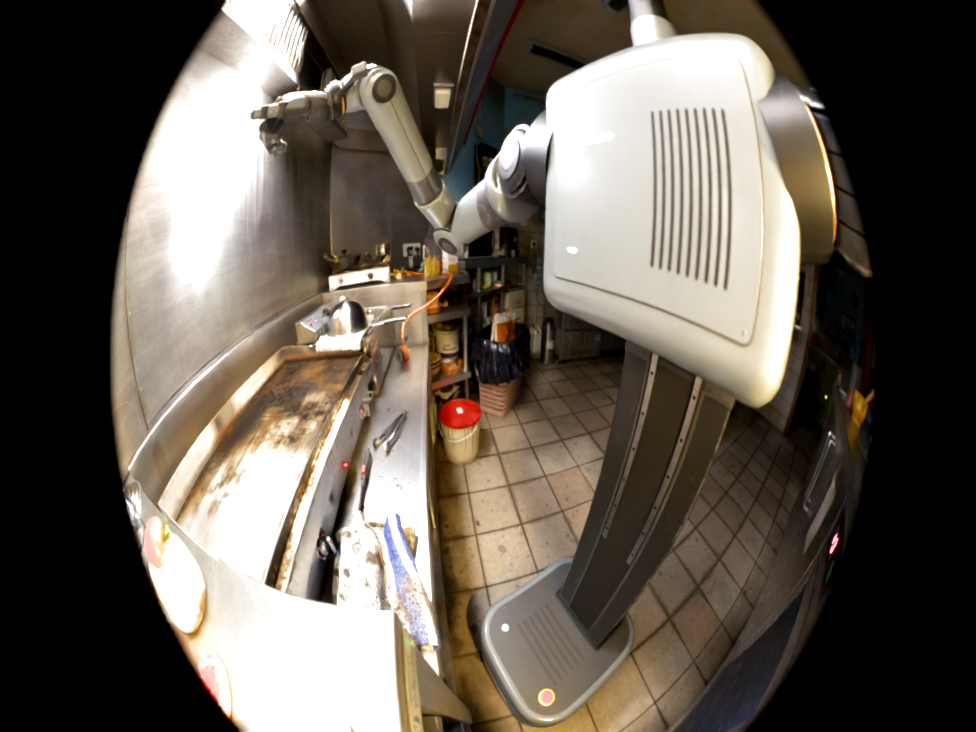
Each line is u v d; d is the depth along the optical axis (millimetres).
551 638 520
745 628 260
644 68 109
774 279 70
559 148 220
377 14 531
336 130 970
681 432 293
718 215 100
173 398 183
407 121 326
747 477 1071
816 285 687
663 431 327
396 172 1607
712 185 98
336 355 857
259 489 303
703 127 88
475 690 514
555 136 222
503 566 972
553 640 514
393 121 308
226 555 158
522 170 299
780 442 1186
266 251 656
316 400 599
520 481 1420
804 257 53
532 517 1202
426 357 1332
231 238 422
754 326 89
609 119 158
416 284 1384
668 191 131
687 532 939
